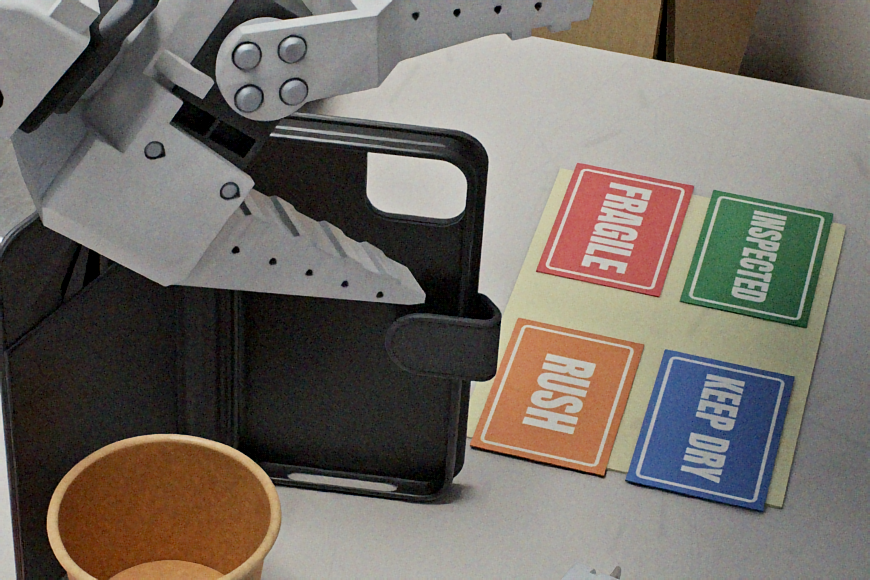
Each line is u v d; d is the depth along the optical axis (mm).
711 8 1668
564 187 1004
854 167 1026
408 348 809
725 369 920
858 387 919
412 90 1053
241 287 550
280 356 835
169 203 525
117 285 779
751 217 993
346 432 854
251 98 514
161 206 525
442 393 837
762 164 1024
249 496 793
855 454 890
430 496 856
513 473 874
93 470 789
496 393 903
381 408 845
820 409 908
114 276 775
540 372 913
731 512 864
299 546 841
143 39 513
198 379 846
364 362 832
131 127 515
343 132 766
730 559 846
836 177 1020
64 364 770
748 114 1052
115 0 517
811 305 951
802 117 1052
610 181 1007
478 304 812
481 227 790
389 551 841
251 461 789
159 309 808
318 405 848
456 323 799
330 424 853
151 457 799
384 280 565
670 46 1534
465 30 538
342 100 1045
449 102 1048
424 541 846
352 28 515
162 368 826
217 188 527
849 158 1030
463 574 835
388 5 521
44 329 751
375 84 524
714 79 1071
